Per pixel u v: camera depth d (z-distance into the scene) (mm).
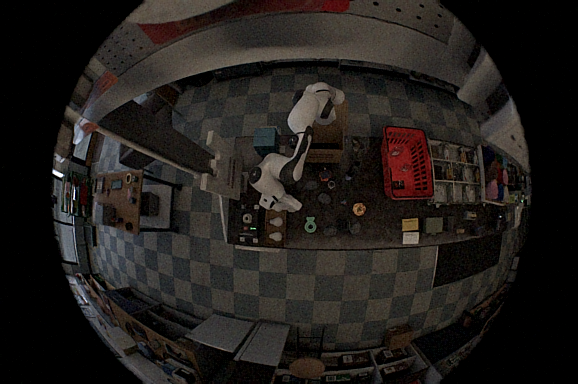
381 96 2237
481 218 1102
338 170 1312
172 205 2211
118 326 1340
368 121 2212
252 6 80
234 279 2142
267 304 2060
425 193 1071
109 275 2406
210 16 83
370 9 120
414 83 2211
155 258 2301
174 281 2223
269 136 1213
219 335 1530
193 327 2024
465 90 71
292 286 2061
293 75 2416
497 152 909
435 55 152
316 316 1977
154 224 2171
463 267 1781
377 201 1254
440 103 2125
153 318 1758
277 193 905
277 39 185
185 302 2166
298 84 2385
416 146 1155
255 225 1263
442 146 1230
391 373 1156
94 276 2183
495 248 1678
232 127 2402
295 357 1778
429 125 2110
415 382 812
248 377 977
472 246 1800
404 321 1816
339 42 183
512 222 879
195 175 902
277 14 146
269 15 147
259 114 2382
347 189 1289
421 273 1889
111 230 2498
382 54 189
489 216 1084
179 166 714
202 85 2566
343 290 1989
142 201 2238
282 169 808
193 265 2221
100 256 2496
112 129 354
